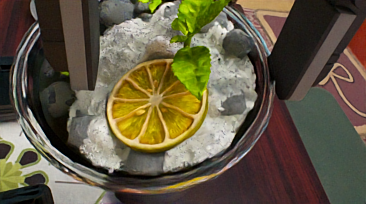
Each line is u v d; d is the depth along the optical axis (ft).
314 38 0.298
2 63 0.965
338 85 5.208
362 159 2.220
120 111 0.318
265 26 5.615
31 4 1.218
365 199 1.976
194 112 0.299
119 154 0.311
